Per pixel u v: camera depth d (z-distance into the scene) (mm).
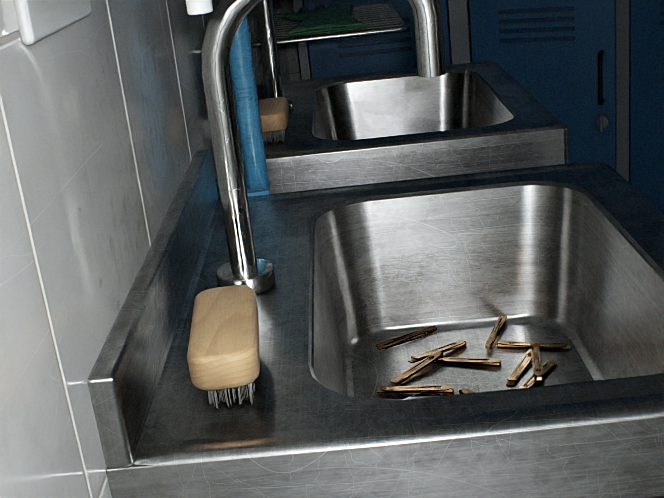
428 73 580
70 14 441
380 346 793
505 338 792
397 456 442
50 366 380
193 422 474
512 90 1137
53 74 424
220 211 802
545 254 800
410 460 443
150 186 612
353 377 756
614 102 2108
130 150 565
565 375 722
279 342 550
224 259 690
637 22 2176
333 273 786
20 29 381
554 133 950
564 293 794
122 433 437
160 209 638
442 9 2162
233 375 469
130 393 452
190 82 825
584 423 437
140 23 632
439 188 798
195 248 684
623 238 658
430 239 804
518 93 1115
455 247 806
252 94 860
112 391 429
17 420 338
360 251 804
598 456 443
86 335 435
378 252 807
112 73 538
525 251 806
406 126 1326
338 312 790
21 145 372
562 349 762
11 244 350
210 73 579
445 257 808
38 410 361
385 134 1329
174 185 699
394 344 797
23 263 361
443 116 1322
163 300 552
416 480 447
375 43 2186
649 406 439
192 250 670
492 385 720
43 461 360
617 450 442
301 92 1264
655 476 448
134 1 619
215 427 467
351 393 730
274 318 583
